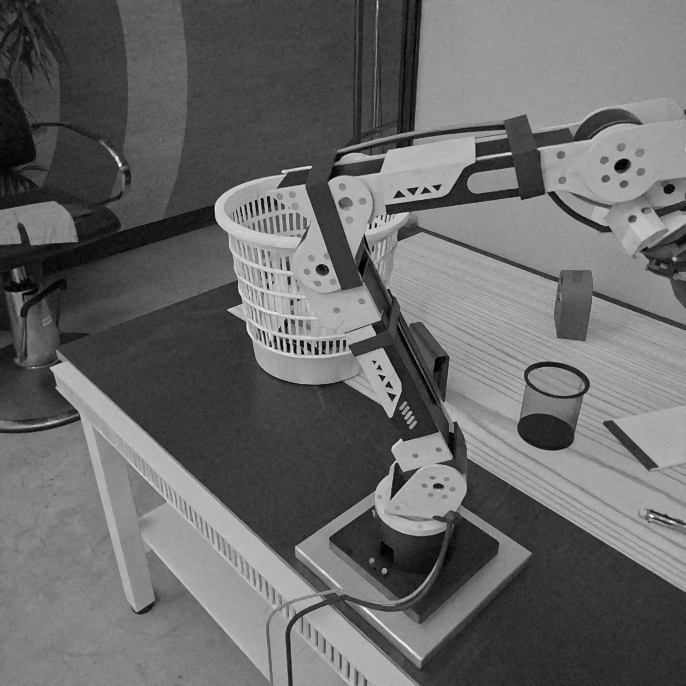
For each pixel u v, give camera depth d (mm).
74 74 2783
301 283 592
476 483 905
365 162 577
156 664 1436
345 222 550
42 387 2169
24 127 2173
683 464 937
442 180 519
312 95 3684
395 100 4145
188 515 897
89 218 1997
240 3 3176
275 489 894
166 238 3379
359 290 587
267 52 3381
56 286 2158
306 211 555
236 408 1043
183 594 1586
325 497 882
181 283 2961
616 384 1101
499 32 1331
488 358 1165
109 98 2922
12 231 1876
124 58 2900
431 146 564
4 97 2133
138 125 3061
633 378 1116
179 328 1249
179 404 1051
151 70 3003
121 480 1338
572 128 541
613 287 1349
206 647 1470
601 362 1156
